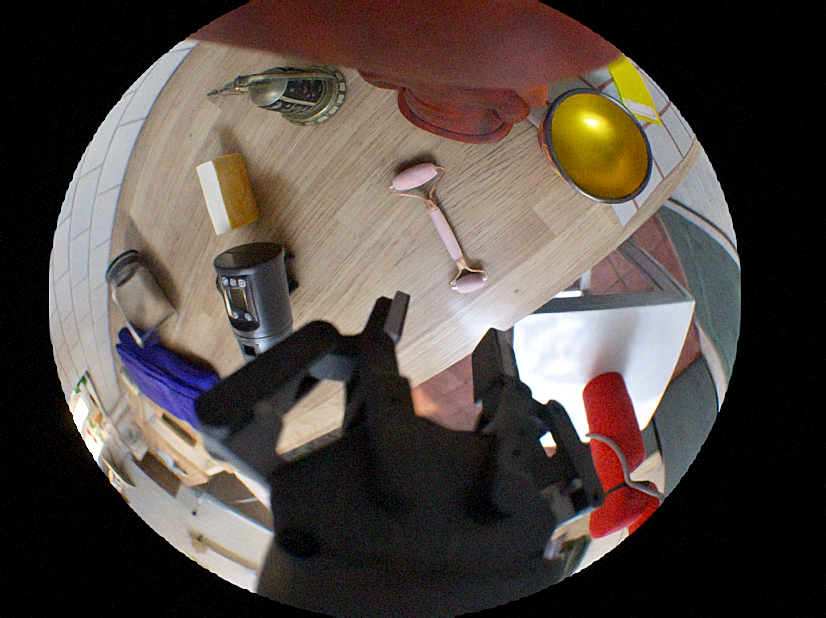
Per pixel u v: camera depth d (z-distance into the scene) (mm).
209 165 263
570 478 83
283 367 84
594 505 67
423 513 60
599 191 208
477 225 298
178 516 1441
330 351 103
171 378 493
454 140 261
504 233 295
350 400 107
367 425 81
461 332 362
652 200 230
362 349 103
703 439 599
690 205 537
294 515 50
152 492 1426
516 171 262
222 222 294
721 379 655
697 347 1131
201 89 265
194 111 284
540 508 67
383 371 98
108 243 439
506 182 270
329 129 278
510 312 335
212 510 1786
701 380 986
